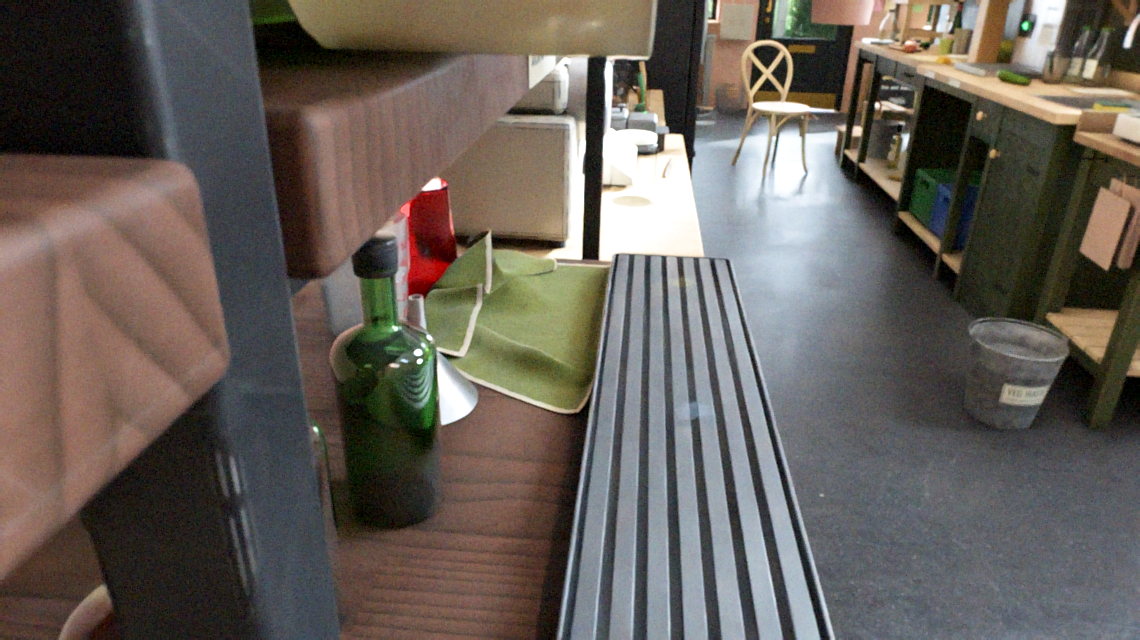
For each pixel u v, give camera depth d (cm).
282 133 10.6
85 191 6.6
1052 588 176.9
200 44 8.6
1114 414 249.5
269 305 10.6
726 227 428.2
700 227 427.2
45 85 7.9
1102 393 234.8
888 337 300.3
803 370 273.6
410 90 14.8
